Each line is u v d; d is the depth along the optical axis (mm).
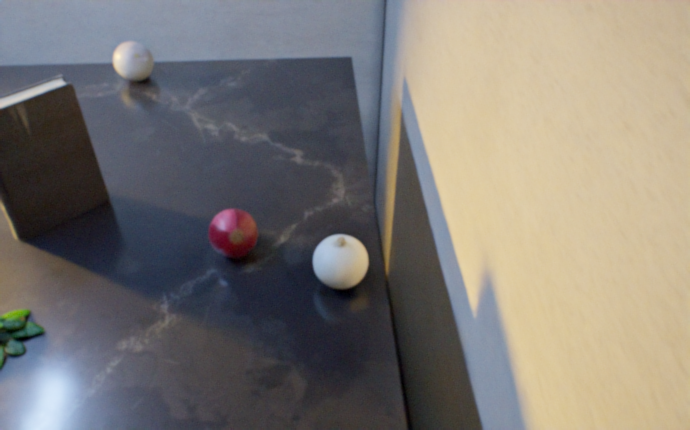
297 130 1262
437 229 1202
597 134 525
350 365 832
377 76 1967
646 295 458
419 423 1507
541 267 665
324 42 1878
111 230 1037
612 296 510
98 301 919
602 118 515
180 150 1211
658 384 447
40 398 796
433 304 1272
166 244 1011
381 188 2103
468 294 982
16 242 1015
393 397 795
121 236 1025
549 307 647
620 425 505
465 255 992
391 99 1773
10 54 1847
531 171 684
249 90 1385
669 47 417
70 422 770
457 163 1021
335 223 1048
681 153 408
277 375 821
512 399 782
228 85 1402
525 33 685
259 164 1175
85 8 1767
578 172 565
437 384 1263
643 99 452
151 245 1009
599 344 537
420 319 1435
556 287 627
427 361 1366
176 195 1106
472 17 896
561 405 626
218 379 816
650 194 447
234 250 947
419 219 1396
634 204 470
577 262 575
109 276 957
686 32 398
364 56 1917
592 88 531
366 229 1036
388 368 829
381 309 906
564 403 618
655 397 451
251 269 967
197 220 1055
